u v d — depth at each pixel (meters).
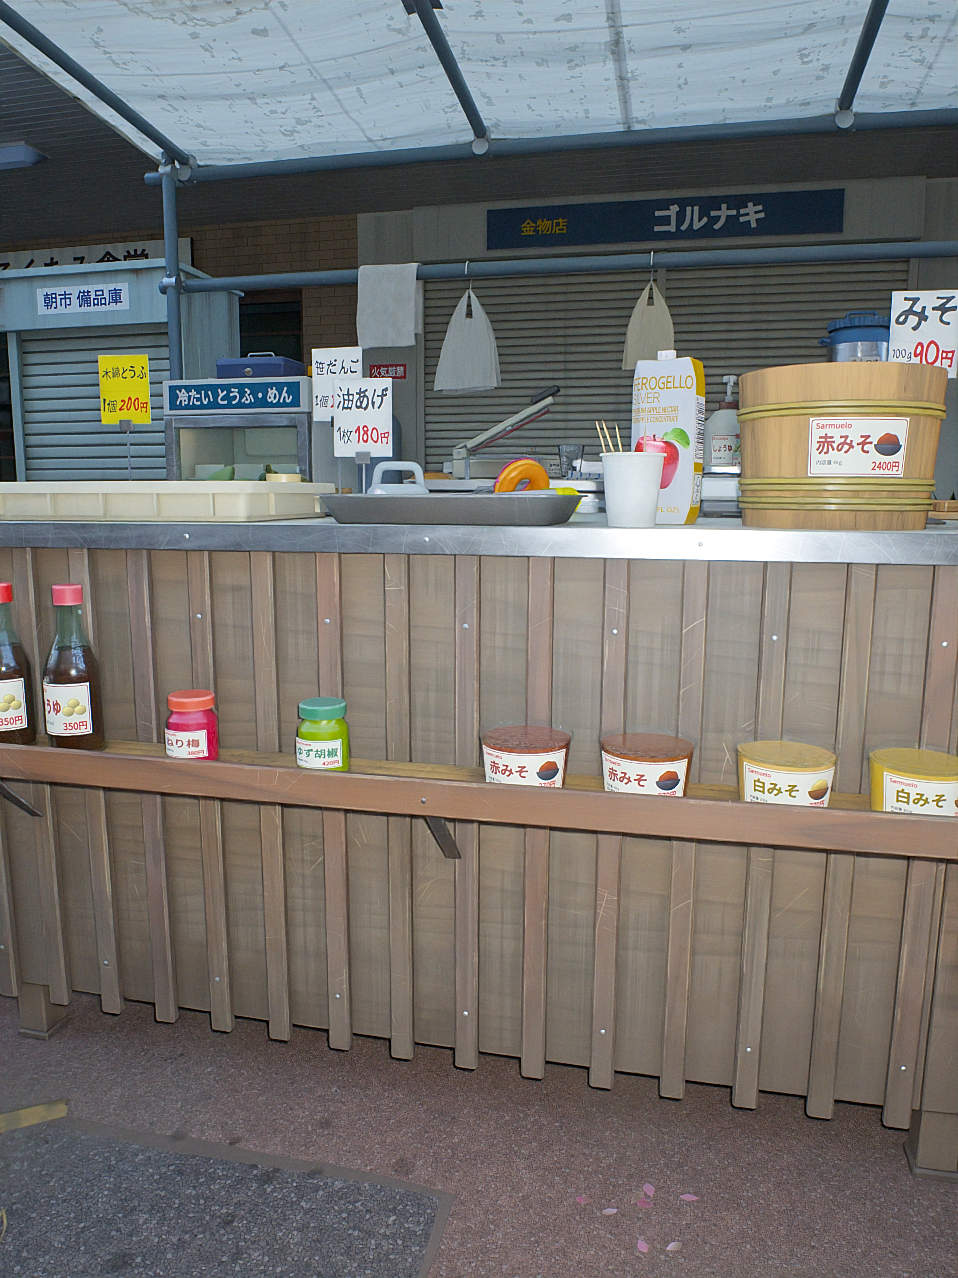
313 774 0.911
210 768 0.937
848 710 0.903
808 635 0.916
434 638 1.007
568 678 0.979
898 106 2.766
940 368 0.909
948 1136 0.985
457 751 1.005
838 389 0.895
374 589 1.013
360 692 1.037
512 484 1.546
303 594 1.034
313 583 1.029
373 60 2.579
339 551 0.984
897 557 0.857
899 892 0.936
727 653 0.937
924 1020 0.951
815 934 0.963
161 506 1.081
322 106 2.817
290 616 1.042
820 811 0.804
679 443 1.015
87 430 4.015
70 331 3.978
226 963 1.121
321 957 1.105
